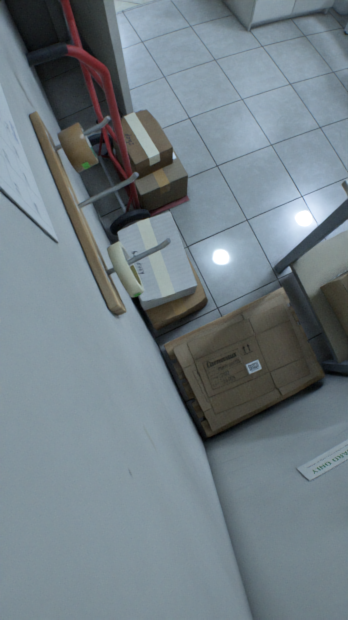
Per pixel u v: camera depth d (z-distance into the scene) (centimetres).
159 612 16.8
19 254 24.6
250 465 107.4
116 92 168.7
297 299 175.3
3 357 15.6
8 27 103.8
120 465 25.2
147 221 135.6
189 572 27.1
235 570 53.0
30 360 18.6
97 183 181.6
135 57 191.6
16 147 37.6
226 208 180.3
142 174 155.2
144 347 94.1
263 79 190.3
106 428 26.5
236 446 132.3
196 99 188.0
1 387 14.1
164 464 42.1
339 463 79.6
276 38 194.7
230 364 150.2
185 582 24.4
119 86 156.5
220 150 184.2
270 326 152.2
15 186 30.2
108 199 180.5
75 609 10.4
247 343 151.3
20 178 33.5
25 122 55.3
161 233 135.1
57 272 34.4
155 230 135.3
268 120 186.8
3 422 13.0
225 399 148.5
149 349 108.0
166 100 187.8
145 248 134.4
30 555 10.1
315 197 181.6
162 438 50.7
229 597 36.6
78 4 135.8
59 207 54.6
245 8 181.9
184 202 180.5
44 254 32.2
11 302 19.4
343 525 56.5
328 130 186.7
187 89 188.8
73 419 20.7
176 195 174.3
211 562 38.1
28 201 33.1
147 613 15.4
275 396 149.5
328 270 154.8
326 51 194.1
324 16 198.3
